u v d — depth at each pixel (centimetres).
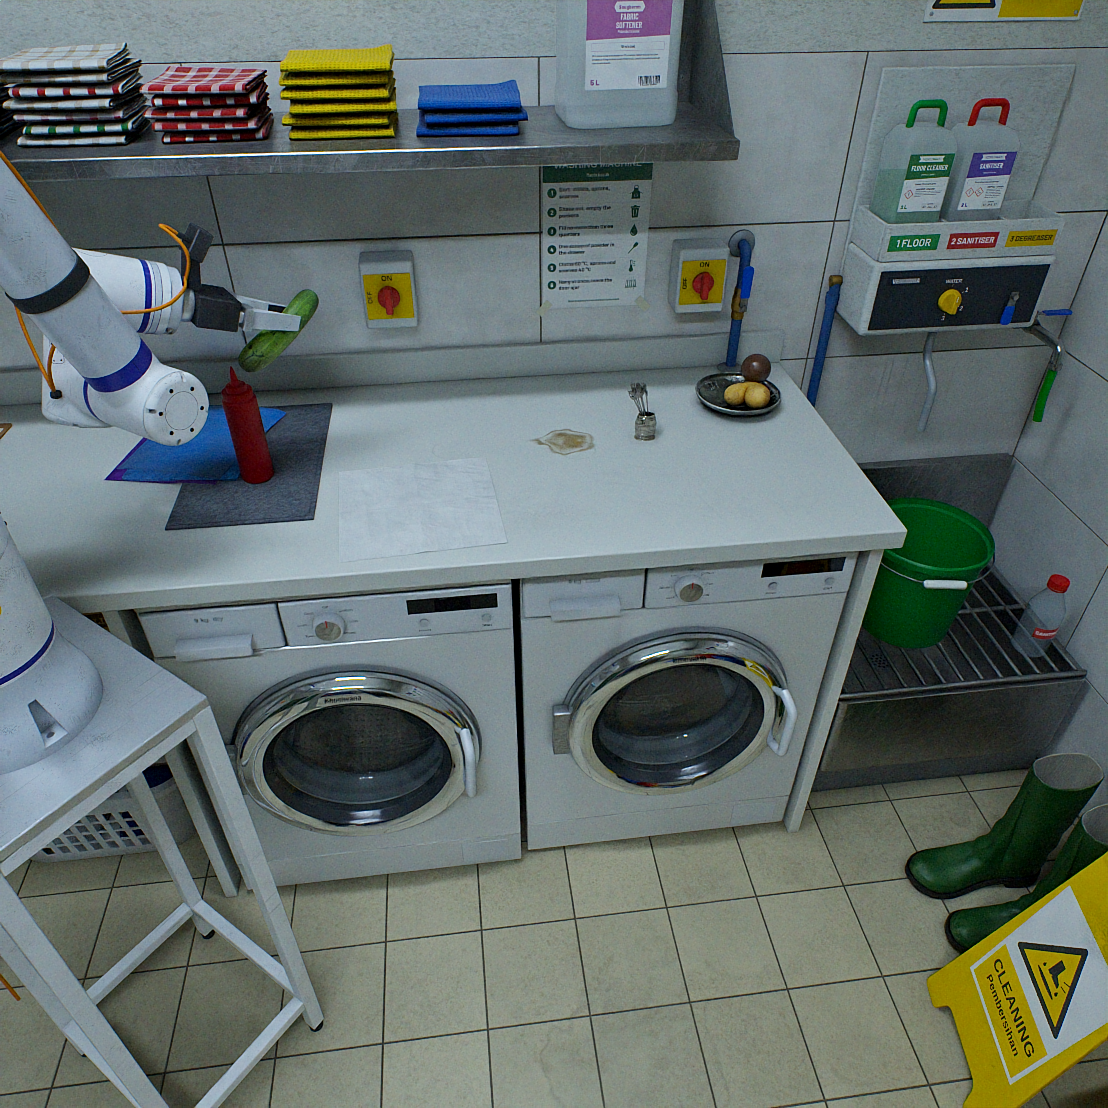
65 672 101.9
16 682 95.8
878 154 164.1
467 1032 163.9
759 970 173.2
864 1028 164.5
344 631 142.3
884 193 161.4
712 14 138.2
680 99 154.2
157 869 190.6
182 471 150.4
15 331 164.7
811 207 169.9
